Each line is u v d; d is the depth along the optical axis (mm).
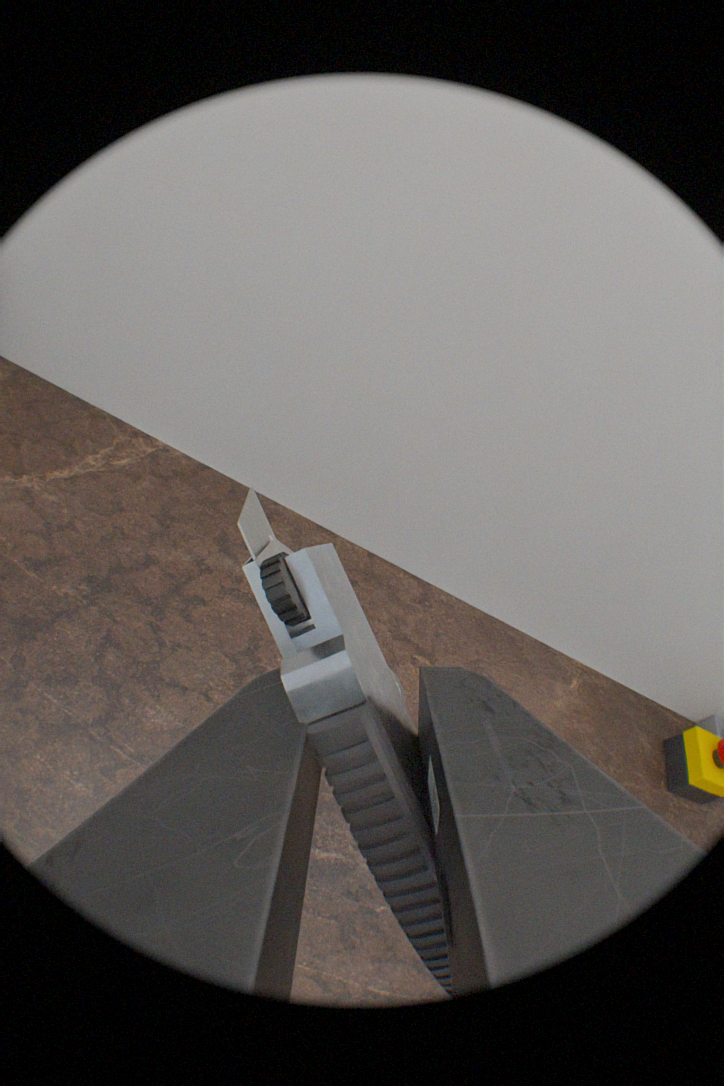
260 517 99
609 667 497
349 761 74
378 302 327
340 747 75
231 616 393
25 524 376
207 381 433
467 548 456
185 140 282
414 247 292
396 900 71
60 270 399
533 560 436
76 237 368
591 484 361
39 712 282
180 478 485
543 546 421
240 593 412
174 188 313
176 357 426
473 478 400
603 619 453
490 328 311
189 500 468
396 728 85
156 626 361
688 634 423
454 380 347
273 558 79
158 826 53
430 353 339
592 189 229
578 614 461
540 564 436
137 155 298
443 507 433
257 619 400
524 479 382
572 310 283
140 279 380
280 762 66
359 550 507
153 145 289
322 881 275
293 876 57
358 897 275
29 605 330
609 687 497
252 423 449
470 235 275
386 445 409
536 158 229
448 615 487
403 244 293
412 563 500
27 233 377
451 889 55
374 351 354
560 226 252
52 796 251
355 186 277
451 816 57
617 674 500
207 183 303
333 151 264
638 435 320
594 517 380
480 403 352
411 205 274
